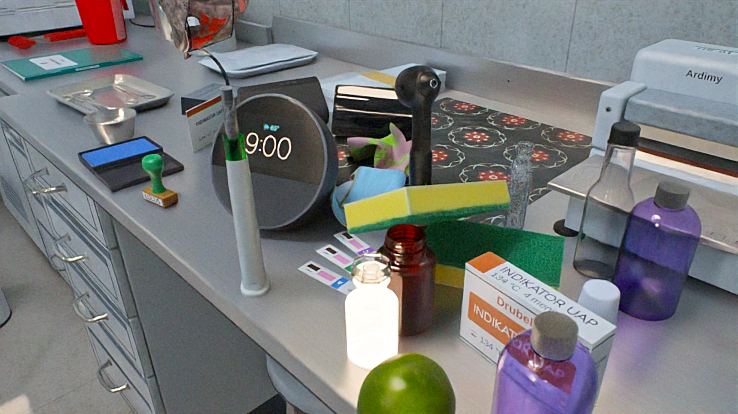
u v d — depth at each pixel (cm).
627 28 91.4
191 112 87.4
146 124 101.7
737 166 65.9
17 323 185.9
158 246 66.6
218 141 67.9
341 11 139.6
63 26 183.1
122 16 170.3
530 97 105.9
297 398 85.6
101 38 167.5
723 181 62.2
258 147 65.9
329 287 57.9
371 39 131.4
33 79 135.6
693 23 84.3
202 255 63.4
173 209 73.1
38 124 102.1
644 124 65.8
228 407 134.2
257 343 54.2
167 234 67.5
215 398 130.0
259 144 65.9
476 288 46.7
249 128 66.4
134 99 112.3
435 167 83.9
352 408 44.4
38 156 114.4
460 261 57.0
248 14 170.0
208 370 125.4
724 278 55.0
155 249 67.9
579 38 97.9
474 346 49.5
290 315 54.0
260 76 129.7
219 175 67.9
